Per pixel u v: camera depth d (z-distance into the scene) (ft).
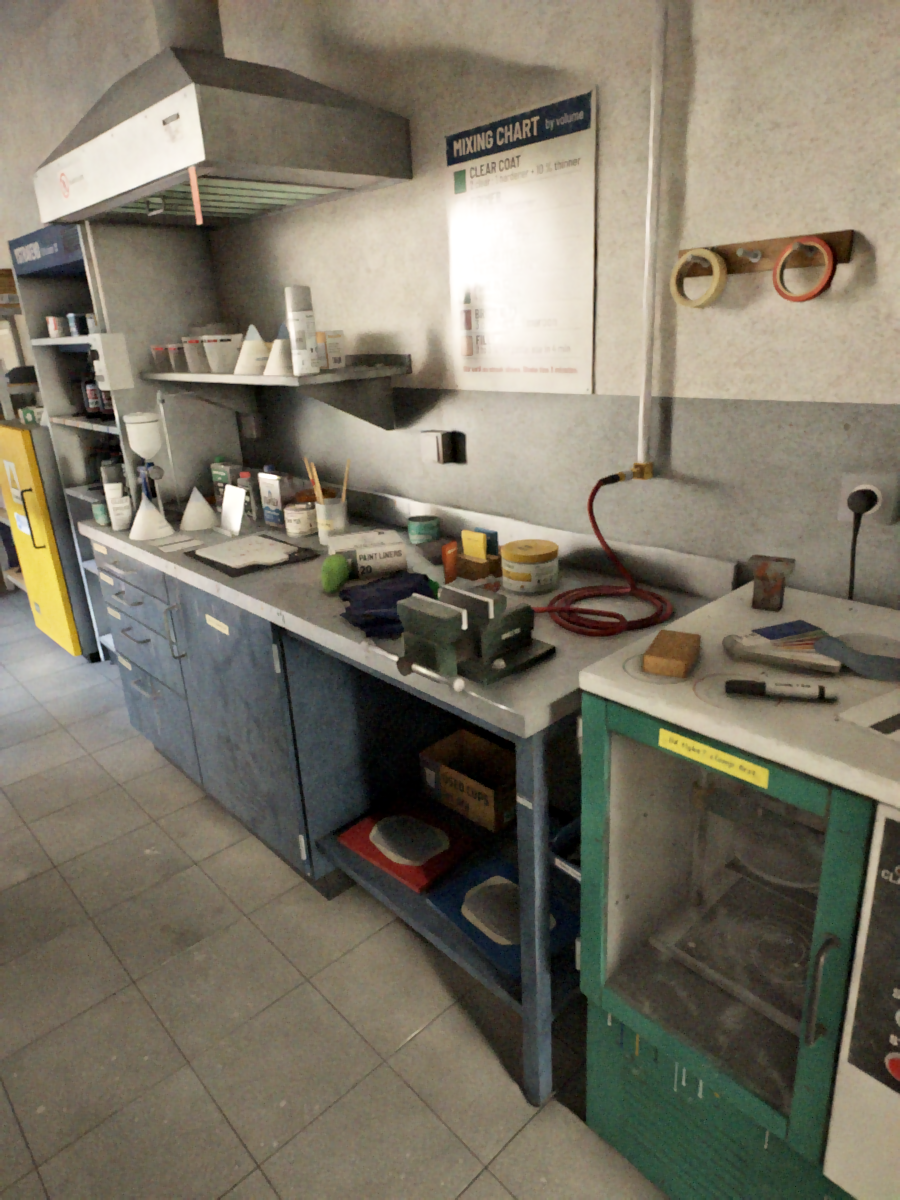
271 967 6.175
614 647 4.523
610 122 4.907
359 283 7.133
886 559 4.380
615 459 5.553
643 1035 4.027
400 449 7.337
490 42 5.407
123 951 6.426
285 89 5.736
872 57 3.823
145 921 6.738
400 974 6.038
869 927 2.914
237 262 8.579
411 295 6.664
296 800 6.302
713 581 5.118
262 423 9.043
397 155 6.126
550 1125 4.868
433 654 3.989
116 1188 4.663
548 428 5.933
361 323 7.266
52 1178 4.743
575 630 4.731
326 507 6.850
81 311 10.749
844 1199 3.433
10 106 12.220
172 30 6.308
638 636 4.657
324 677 6.206
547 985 4.702
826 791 2.894
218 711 7.026
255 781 6.815
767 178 4.313
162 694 8.075
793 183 4.223
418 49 5.895
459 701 4.161
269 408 8.911
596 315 5.352
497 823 6.462
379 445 7.562
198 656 7.028
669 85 4.577
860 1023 3.055
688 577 5.252
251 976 6.101
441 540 6.935
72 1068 5.434
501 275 5.842
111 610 8.599
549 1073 4.954
